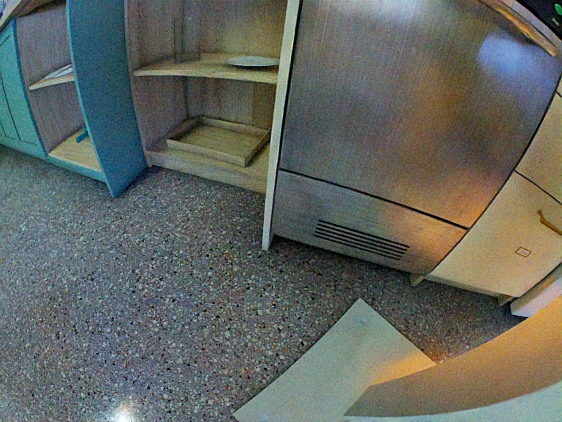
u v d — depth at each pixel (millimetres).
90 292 524
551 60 154
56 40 501
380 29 258
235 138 960
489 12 167
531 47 164
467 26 202
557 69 156
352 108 364
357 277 699
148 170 905
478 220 438
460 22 203
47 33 427
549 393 64
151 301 557
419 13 220
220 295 607
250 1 630
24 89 470
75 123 865
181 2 632
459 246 506
